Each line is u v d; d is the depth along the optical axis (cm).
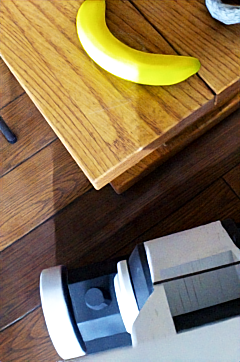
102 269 110.9
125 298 66.4
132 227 132.7
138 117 65.1
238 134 137.0
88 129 65.7
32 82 69.7
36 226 137.4
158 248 68.3
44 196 140.2
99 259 131.1
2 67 158.3
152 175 137.1
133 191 136.4
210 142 137.6
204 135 138.6
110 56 65.0
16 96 153.6
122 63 64.4
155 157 132.7
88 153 64.5
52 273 115.9
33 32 72.8
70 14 72.8
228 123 138.7
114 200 136.4
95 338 107.3
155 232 131.1
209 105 65.7
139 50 68.7
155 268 62.6
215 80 65.1
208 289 60.4
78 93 67.9
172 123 64.0
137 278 66.7
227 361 6.0
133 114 65.4
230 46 66.6
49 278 114.5
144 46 68.8
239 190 131.2
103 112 66.2
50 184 141.3
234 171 133.4
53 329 108.2
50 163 143.6
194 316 58.4
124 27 70.4
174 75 63.4
